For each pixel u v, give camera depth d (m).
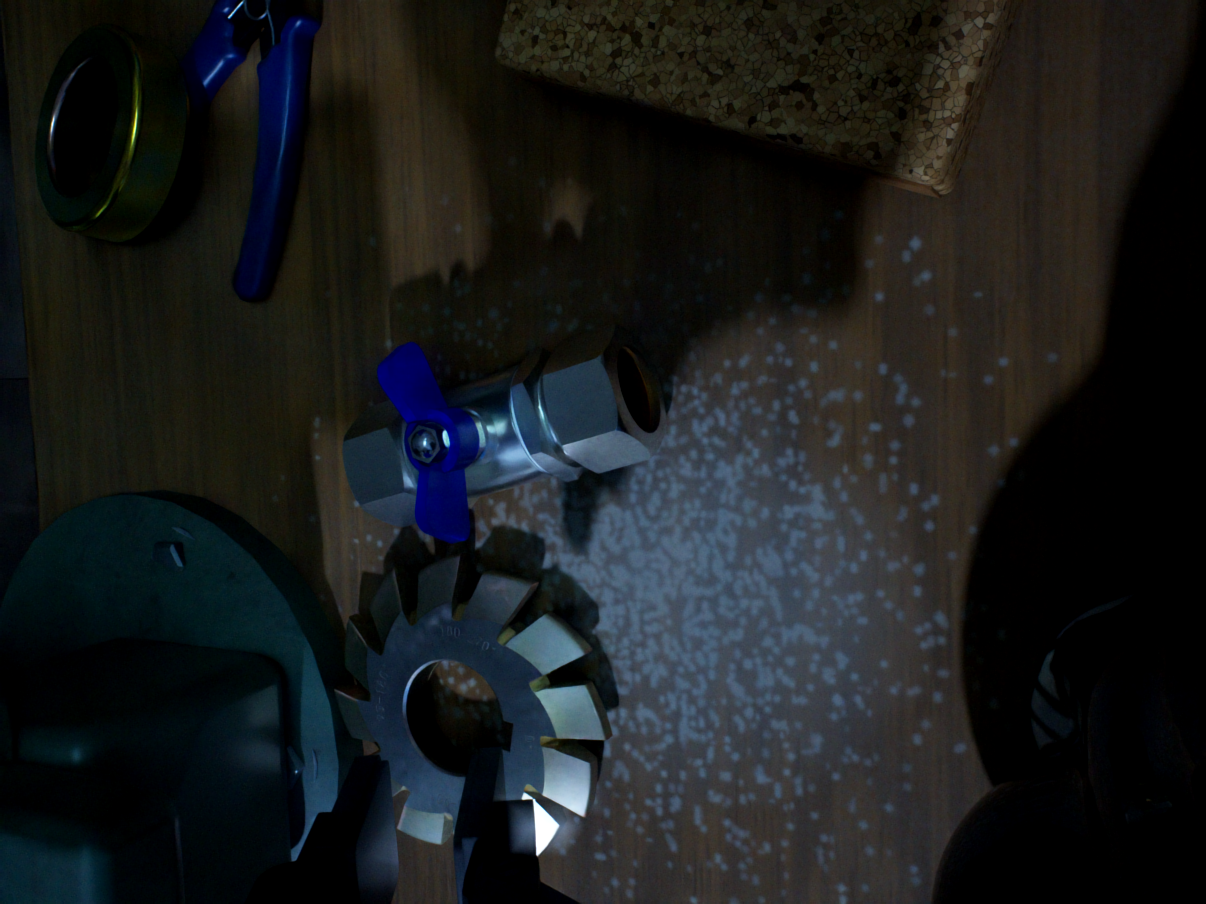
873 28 0.211
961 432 0.239
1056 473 0.231
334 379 0.312
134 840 0.210
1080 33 0.221
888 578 0.249
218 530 0.321
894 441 0.245
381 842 0.225
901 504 0.246
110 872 0.205
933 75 0.207
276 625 0.311
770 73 0.221
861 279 0.245
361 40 0.297
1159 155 0.217
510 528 0.291
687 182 0.261
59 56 0.348
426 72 0.289
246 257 0.310
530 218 0.280
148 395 0.345
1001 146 0.230
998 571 0.238
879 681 0.252
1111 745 0.166
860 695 0.254
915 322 0.241
